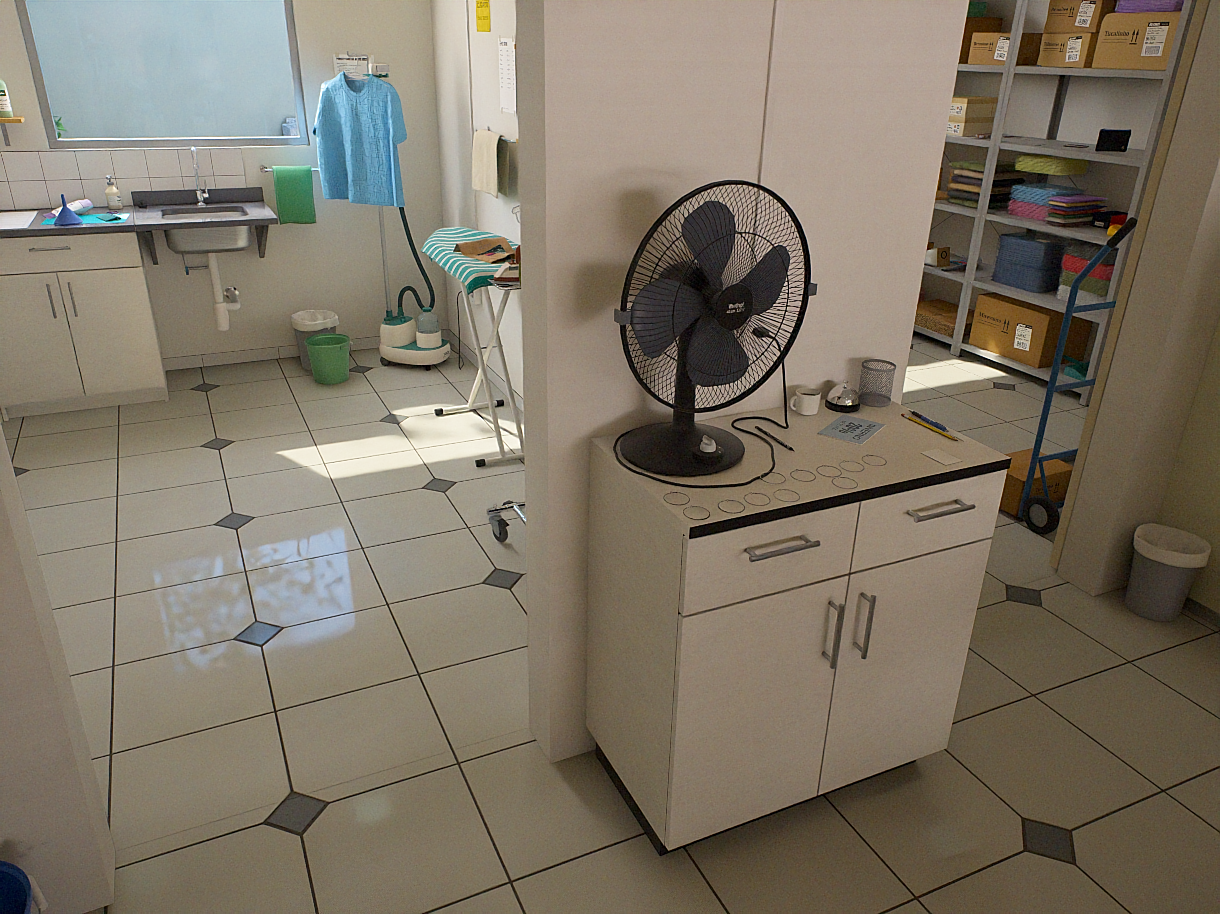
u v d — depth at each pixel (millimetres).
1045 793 2340
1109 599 3165
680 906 2011
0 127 4370
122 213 4506
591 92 1761
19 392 4351
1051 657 2857
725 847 2159
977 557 2095
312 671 2720
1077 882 2097
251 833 2173
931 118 2122
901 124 2093
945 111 2132
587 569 2201
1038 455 3548
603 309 1950
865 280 2223
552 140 1764
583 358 1975
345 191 4921
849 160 2071
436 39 4945
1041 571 3322
